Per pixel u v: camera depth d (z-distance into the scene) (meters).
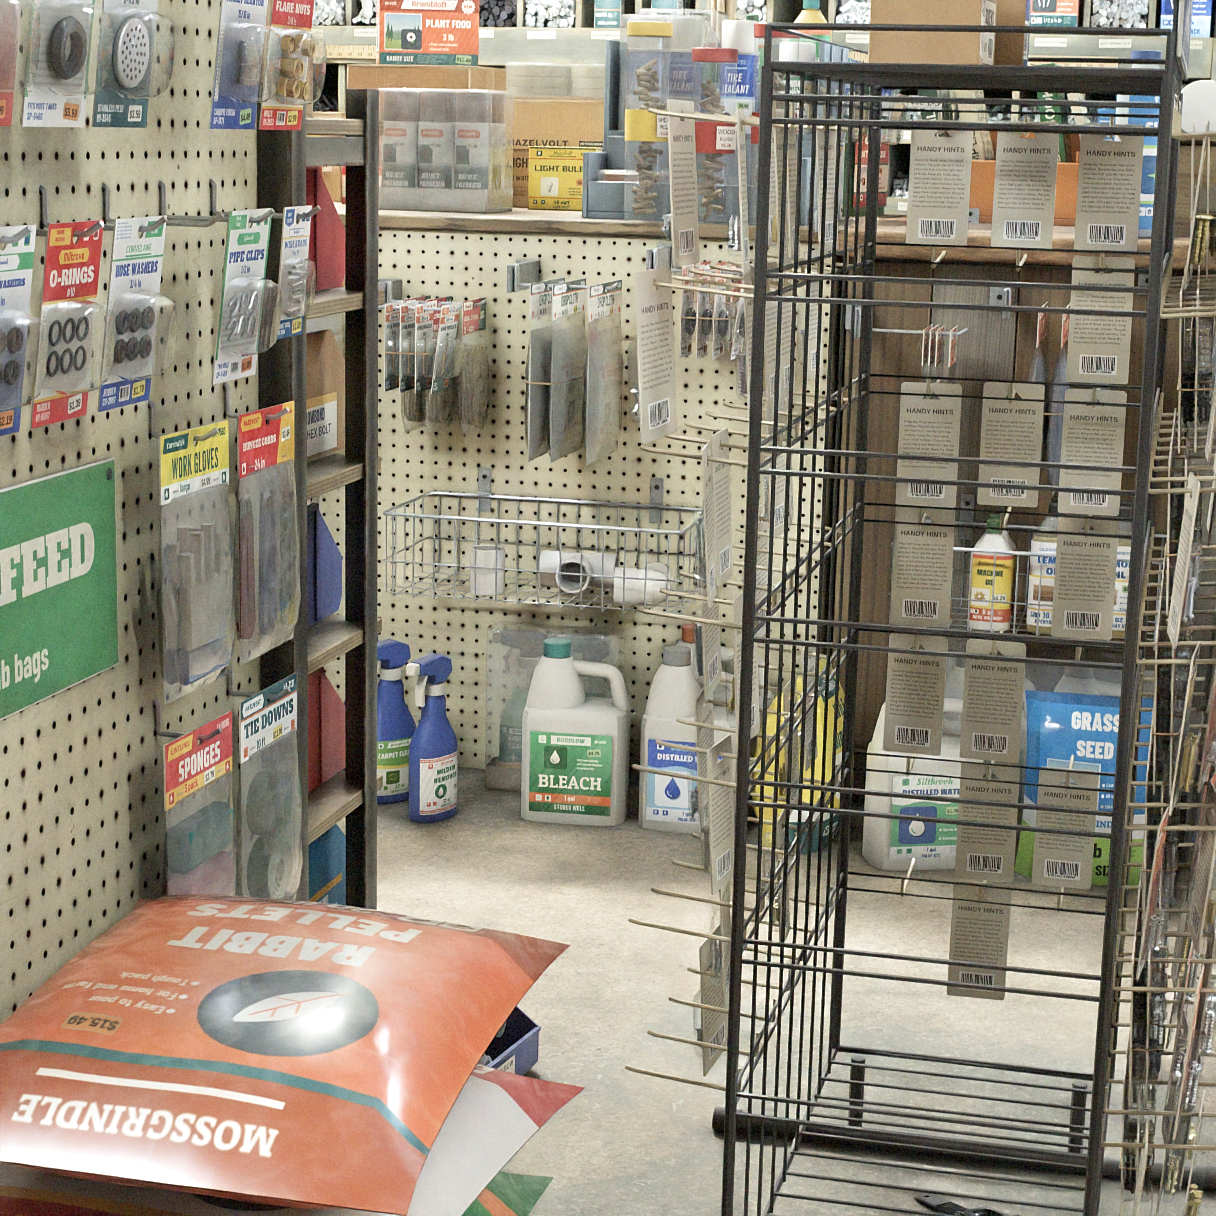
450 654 3.982
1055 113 2.305
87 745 1.829
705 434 3.797
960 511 3.740
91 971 1.587
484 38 5.376
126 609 1.880
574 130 4.275
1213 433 1.798
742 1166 2.484
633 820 3.731
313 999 1.553
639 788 3.694
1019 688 2.455
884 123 1.740
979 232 3.665
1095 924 3.281
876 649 1.819
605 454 3.718
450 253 3.846
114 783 1.881
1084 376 2.386
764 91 1.755
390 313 3.668
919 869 3.507
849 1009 2.941
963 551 3.747
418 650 3.996
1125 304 2.372
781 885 2.092
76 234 1.577
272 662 2.173
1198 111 3.714
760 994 2.986
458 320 3.865
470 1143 1.641
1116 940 1.927
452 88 4.311
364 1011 1.543
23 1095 1.448
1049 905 3.359
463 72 4.299
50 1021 1.514
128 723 1.899
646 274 1.844
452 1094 1.527
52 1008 1.530
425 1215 1.546
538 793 3.700
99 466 1.806
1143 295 3.607
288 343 2.108
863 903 3.351
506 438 3.883
